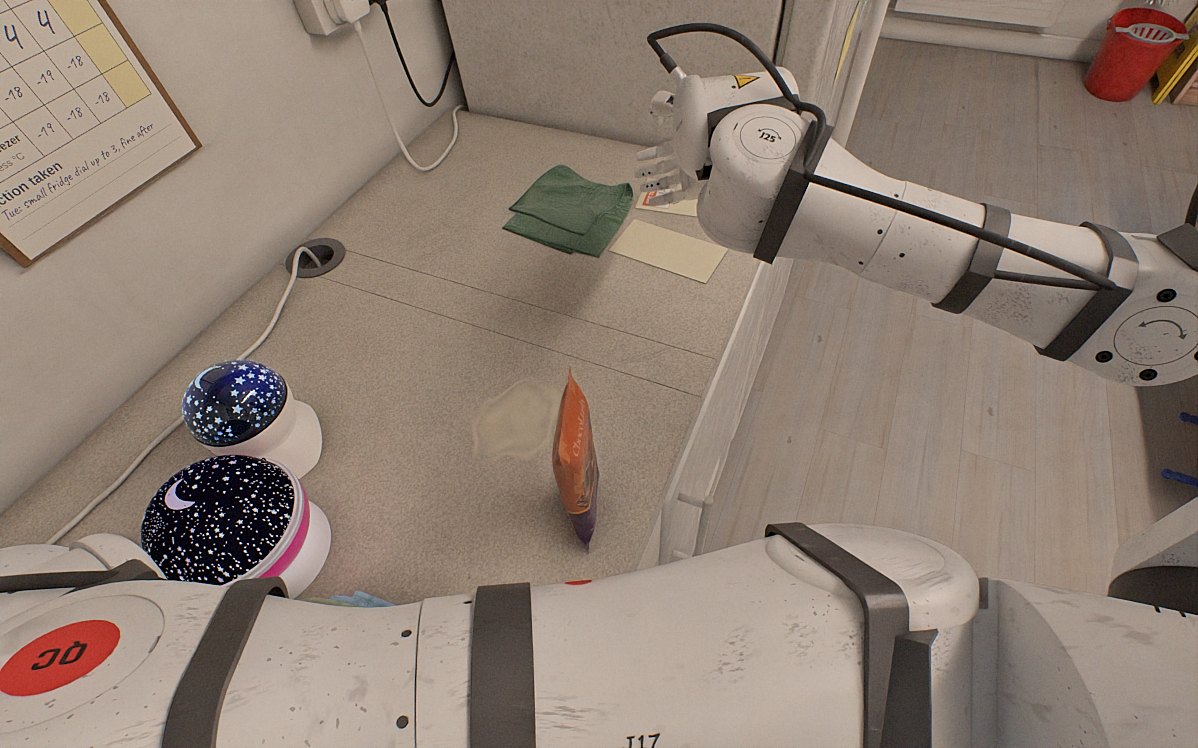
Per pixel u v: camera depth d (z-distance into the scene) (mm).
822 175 437
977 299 438
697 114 479
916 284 453
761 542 283
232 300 810
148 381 736
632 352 718
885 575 232
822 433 1661
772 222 461
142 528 479
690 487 855
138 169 642
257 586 220
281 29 761
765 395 1750
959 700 227
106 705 174
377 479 630
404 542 585
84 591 215
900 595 216
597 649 216
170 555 464
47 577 225
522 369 711
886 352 1824
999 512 1494
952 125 2559
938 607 218
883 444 1629
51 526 616
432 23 1005
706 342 722
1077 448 1591
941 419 1668
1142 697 175
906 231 434
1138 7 2616
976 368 1769
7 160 540
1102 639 192
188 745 170
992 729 238
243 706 185
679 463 691
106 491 631
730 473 1600
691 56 860
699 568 255
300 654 202
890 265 449
